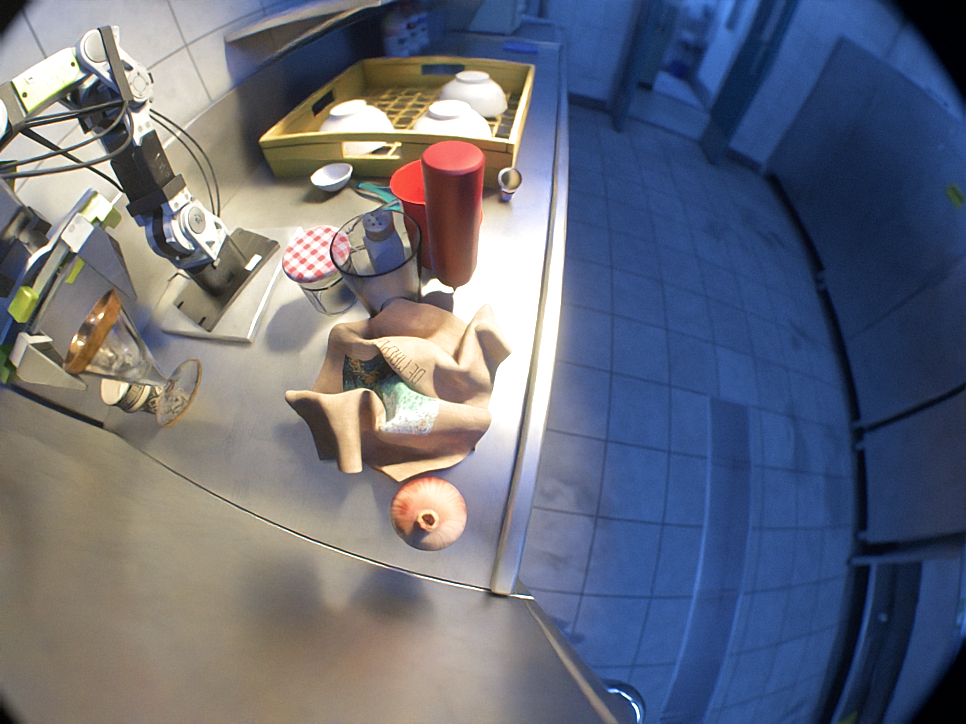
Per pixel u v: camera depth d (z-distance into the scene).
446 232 0.301
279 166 0.538
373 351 0.326
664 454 1.182
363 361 0.332
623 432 1.223
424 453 0.354
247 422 0.368
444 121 0.502
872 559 0.688
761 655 0.768
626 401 1.273
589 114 2.284
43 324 0.223
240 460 0.349
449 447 0.350
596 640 0.911
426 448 0.347
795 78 1.163
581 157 1.956
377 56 0.852
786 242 1.762
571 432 1.227
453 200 0.263
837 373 1.316
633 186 1.845
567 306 1.448
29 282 0.100
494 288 0.442
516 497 0.319
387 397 0.337
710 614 0.906
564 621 0.949
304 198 0.532
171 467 0.340
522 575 1.025
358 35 0.698
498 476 0.348
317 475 0.346
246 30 0.333
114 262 0.146
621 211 1.729
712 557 1.099
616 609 0.955
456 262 0.343
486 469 0.351
